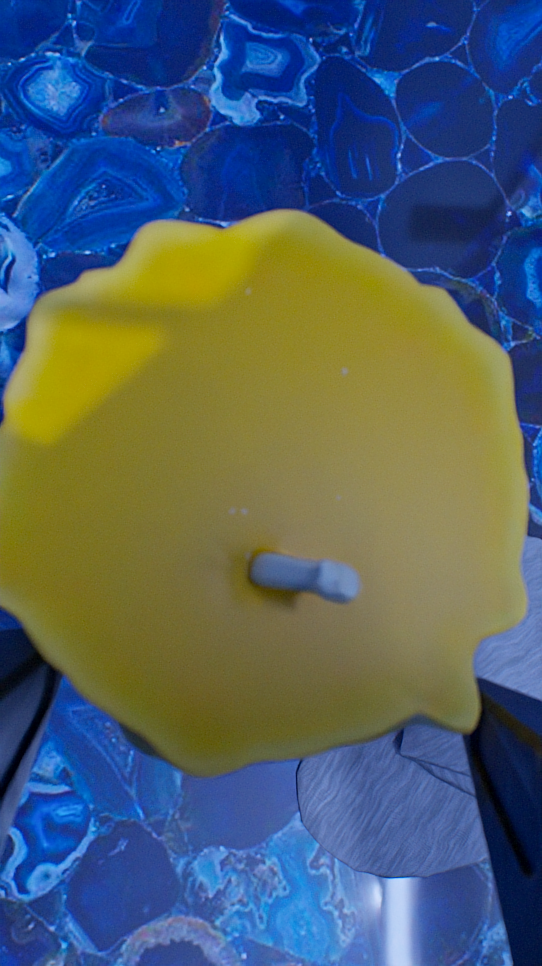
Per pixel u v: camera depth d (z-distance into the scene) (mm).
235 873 221
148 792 222
